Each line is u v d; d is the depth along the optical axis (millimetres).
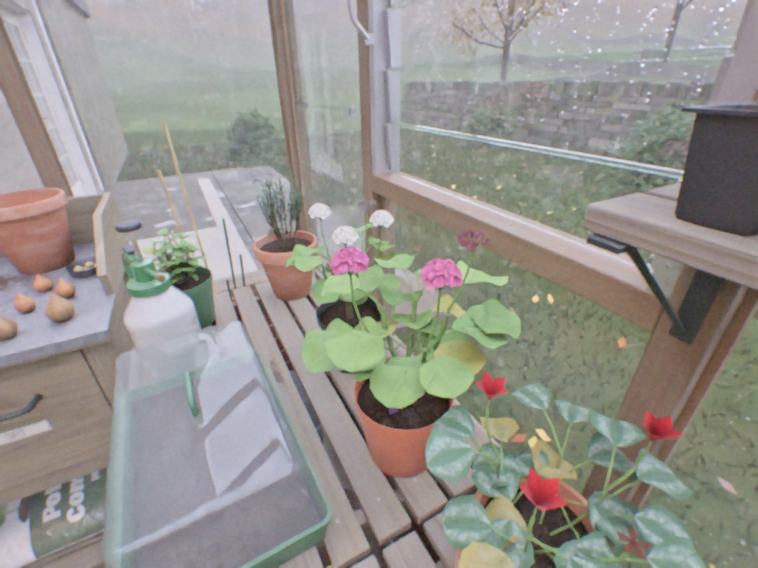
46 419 775
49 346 690
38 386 740
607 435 348
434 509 491
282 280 917
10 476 789
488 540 311
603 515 329
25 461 791
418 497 505
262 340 817
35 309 795
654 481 323
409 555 443
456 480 304
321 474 537
